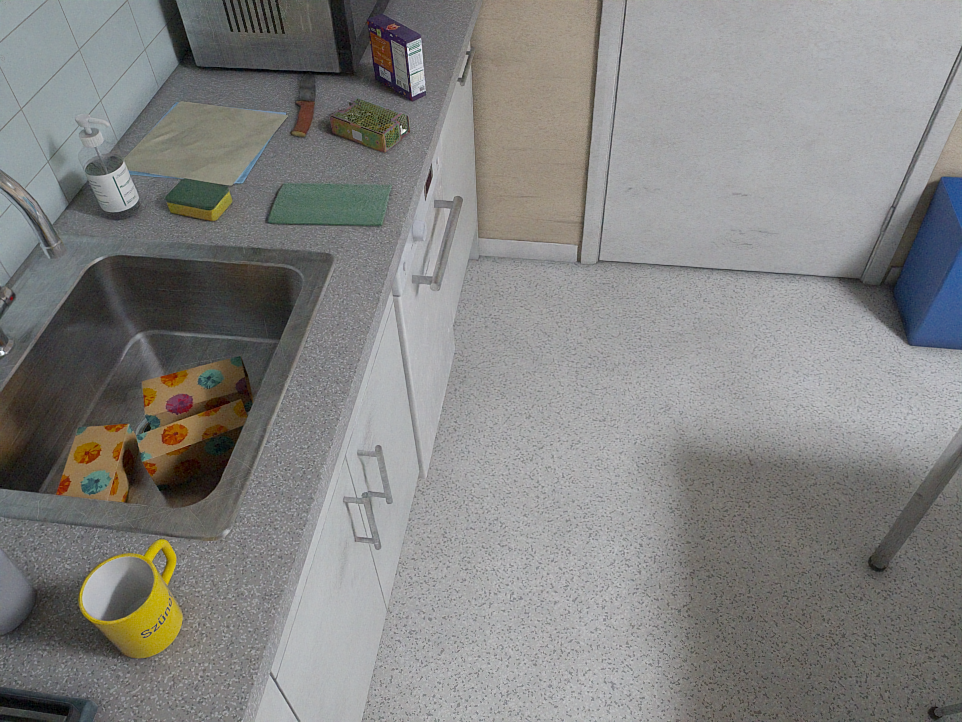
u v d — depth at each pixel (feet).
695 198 7.956
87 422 4.335
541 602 6.140
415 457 6.162
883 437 7.077
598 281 8.533
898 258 8.140
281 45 5.490
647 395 7.472
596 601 6.133
